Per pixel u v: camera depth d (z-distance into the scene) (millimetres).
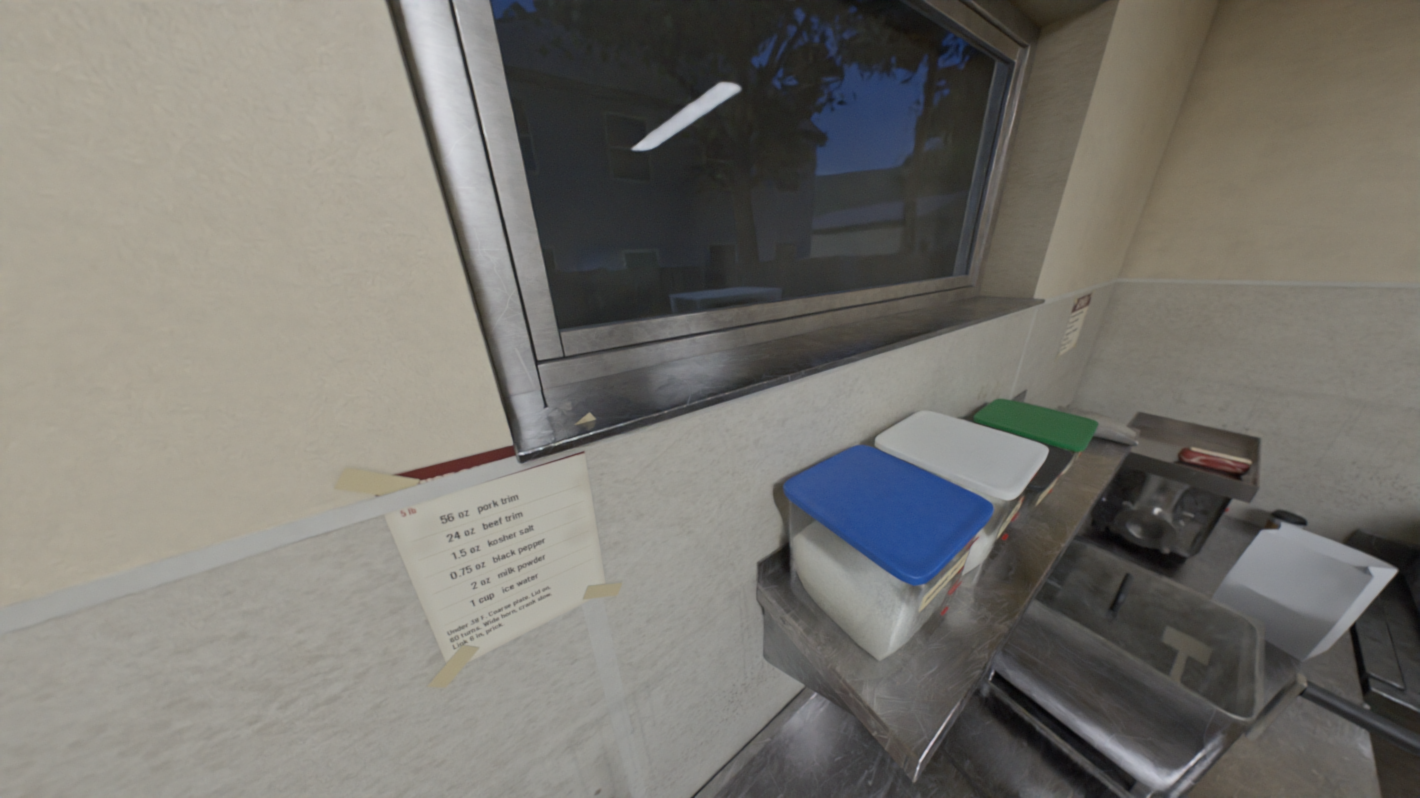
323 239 192
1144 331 1360
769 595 508
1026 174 843
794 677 536
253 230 178
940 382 708
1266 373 1163
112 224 156
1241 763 683
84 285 156
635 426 308
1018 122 828
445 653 293
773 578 533
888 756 713
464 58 295
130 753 206
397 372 226
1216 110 1129
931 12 590
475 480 267
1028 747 717
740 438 424
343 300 203
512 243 345
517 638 329
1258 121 1076
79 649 184
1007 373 937
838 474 472
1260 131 1077
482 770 349
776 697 691
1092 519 1266
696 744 568
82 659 186
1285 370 1134
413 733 299
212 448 191
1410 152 917
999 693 804
